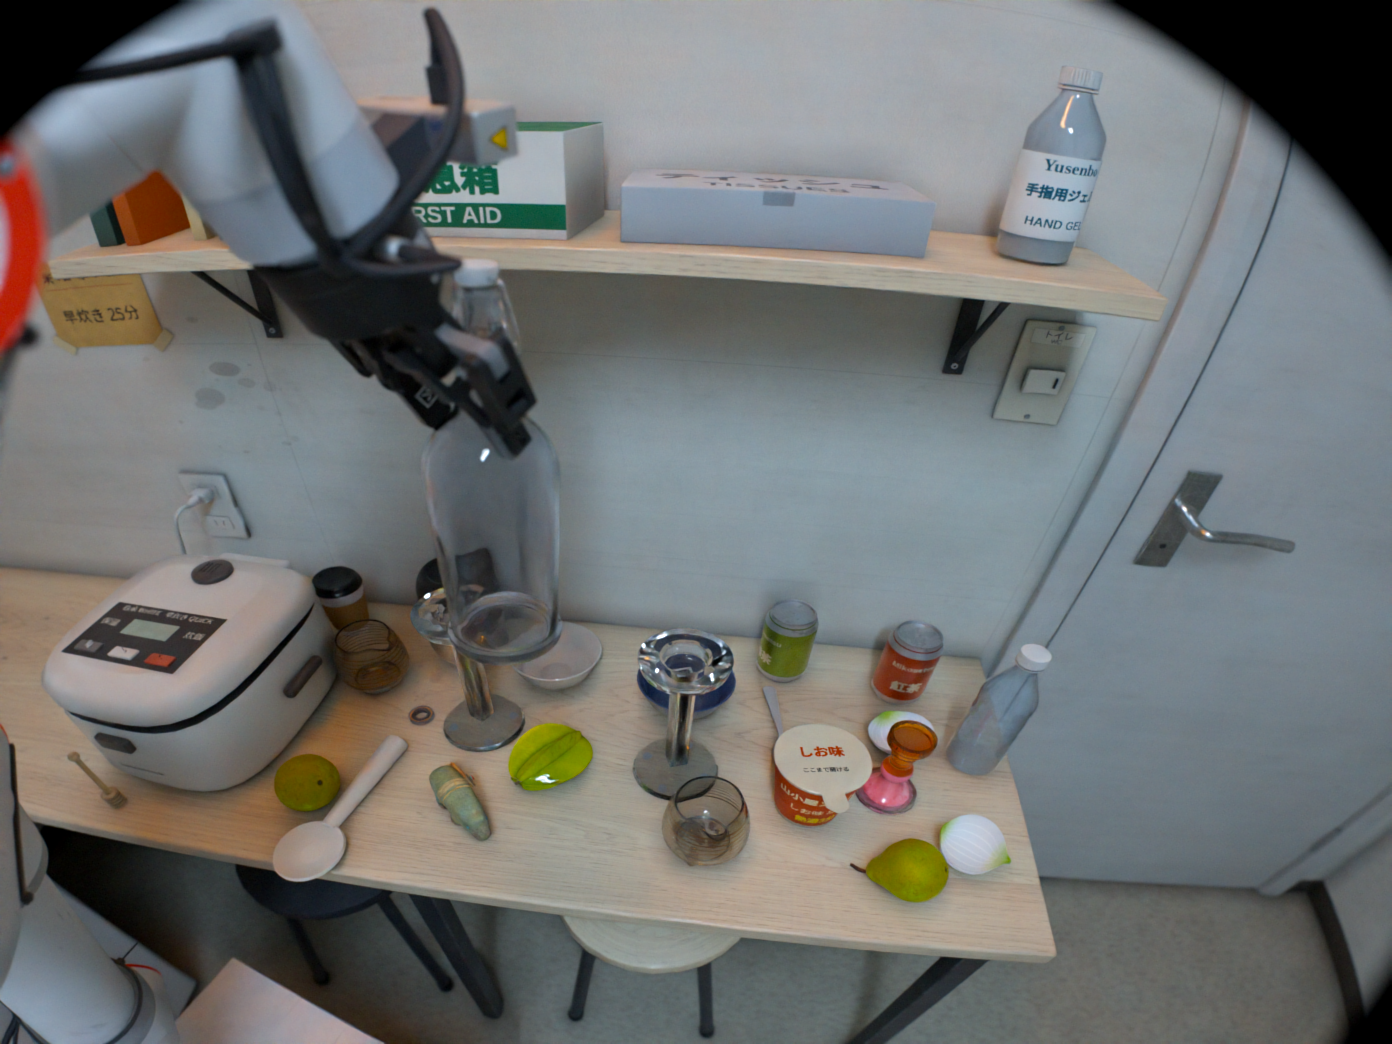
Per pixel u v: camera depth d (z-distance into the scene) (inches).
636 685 37.63
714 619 40.28
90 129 7.39
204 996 31.16
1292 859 52.12
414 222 11.79
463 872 29.11
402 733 34.81
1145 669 38.90
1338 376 25.39
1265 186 20.56
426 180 10.37
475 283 14.87
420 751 33.97
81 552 43.07
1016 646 38.11
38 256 5.21
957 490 32.22
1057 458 30.32
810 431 31.06
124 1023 22.02
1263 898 55.51
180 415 34.42
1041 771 47.00
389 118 11.59
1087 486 31.08
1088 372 27.32
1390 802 44.41
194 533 40.51
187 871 56.80
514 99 22.86
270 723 31.49
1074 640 38.04
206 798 31.45
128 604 30.56
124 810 30.69
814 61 20.95
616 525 36.24
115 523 40.73
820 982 51.34
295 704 33.02
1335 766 43.04
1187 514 30.55
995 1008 49.50
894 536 34.56
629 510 35.44
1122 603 35.72
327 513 38.11
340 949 52.40
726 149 23.37
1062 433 29.43
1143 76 19.30
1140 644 37.59
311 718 35.41
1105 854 54.08
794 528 34.97
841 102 21.77
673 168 24.05
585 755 32.47
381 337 13.96
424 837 30.34
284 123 8.26
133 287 29.36
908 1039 47.94
